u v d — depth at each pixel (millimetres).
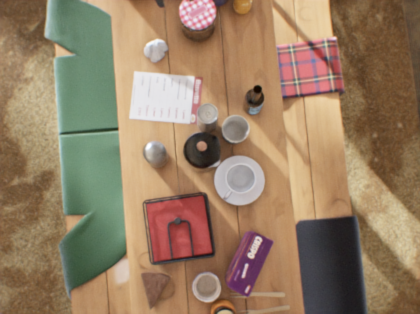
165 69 1897
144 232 1834
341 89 2191
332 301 2088
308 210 2137
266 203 1842
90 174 2155
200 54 1902
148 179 1854
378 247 2582
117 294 2106
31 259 2589
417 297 2555
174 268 1820
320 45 2200
